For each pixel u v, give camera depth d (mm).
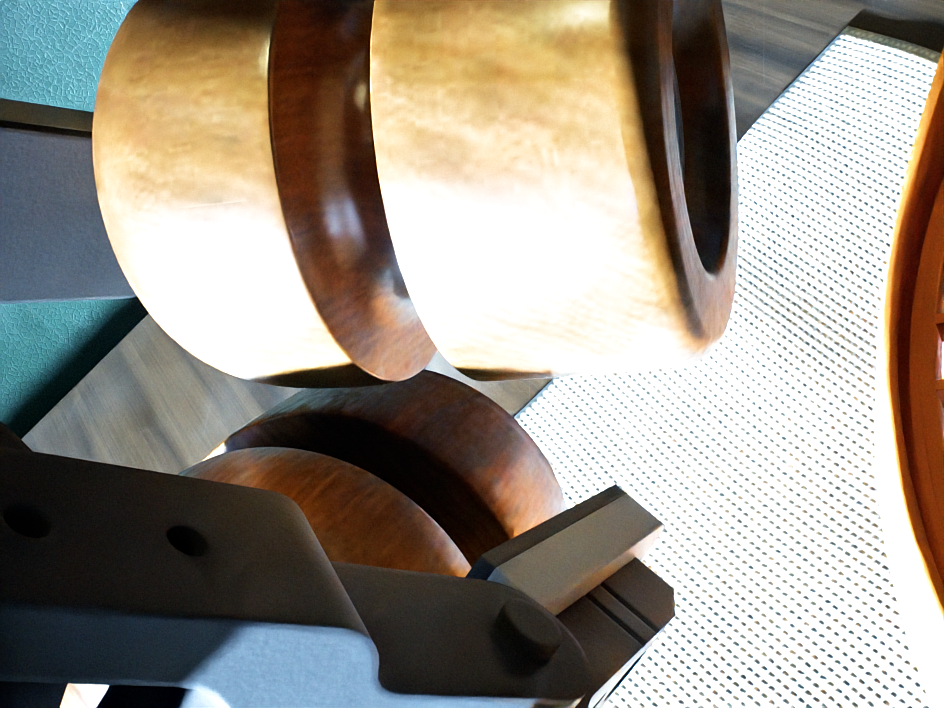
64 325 562
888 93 318
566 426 313
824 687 236
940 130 203
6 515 60
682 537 274
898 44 326
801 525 260
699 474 282
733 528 268
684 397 297
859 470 259
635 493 289
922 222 207
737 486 274
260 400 395
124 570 60
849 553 249
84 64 523
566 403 318
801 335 287
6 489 60
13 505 60
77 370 571
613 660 102
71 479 64
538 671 83
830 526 255
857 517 253
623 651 104
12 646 55
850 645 238
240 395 403
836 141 319
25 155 121
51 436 455
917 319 186
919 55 319
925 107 201
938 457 168
